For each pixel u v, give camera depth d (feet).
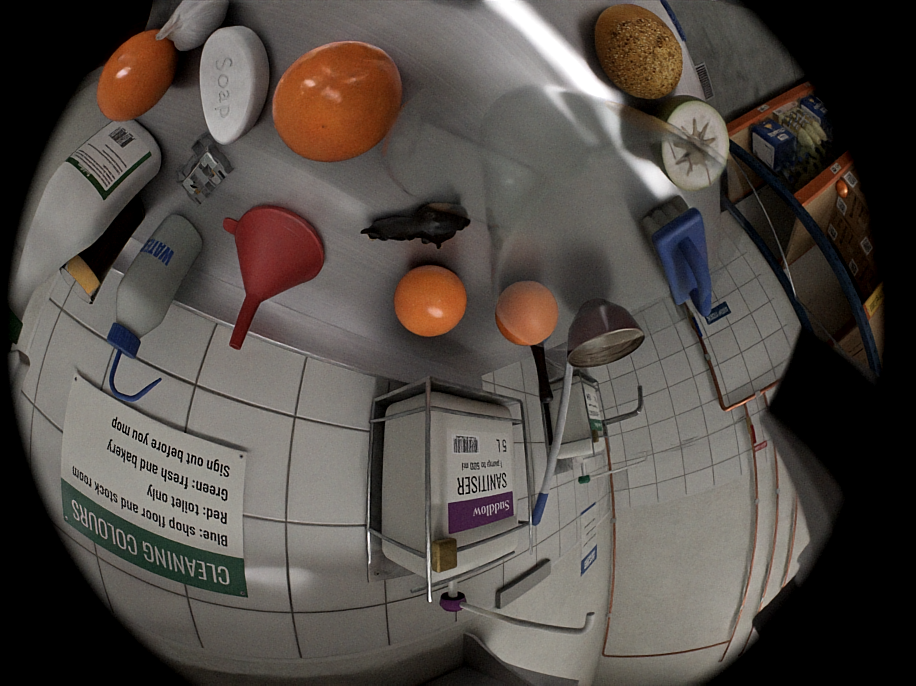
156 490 0.372
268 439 0.850
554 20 0.225
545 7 0.200
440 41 0.300
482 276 0.961
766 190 1.546
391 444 1.071
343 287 0.995
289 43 0.238
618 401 3.627
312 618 0.504
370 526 0.929
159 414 0.524
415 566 0.678
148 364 0.545
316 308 1.115
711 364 2.379
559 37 0.260
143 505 0.288
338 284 0.977
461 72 0.367
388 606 0.747
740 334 2.121
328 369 1.192
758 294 1.889
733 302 2.305
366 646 0.522
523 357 1.625
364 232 0.725
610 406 3.711
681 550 1.617
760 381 1.650
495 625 0.962
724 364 2.275
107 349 0.378
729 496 1.447
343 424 1.127
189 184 0.436
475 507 0.871
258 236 0.615
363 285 0.990
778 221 1.418
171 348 0.653
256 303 0.638
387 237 0.743
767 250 1.650
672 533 1.907
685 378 2.791
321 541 0.775
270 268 0.651
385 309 1.138
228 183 0.514
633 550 2.236
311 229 0.714
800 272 1.079
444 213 0.709
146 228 0.514
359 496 1.006
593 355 1.173
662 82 0.222
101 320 0.366
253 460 0.762
